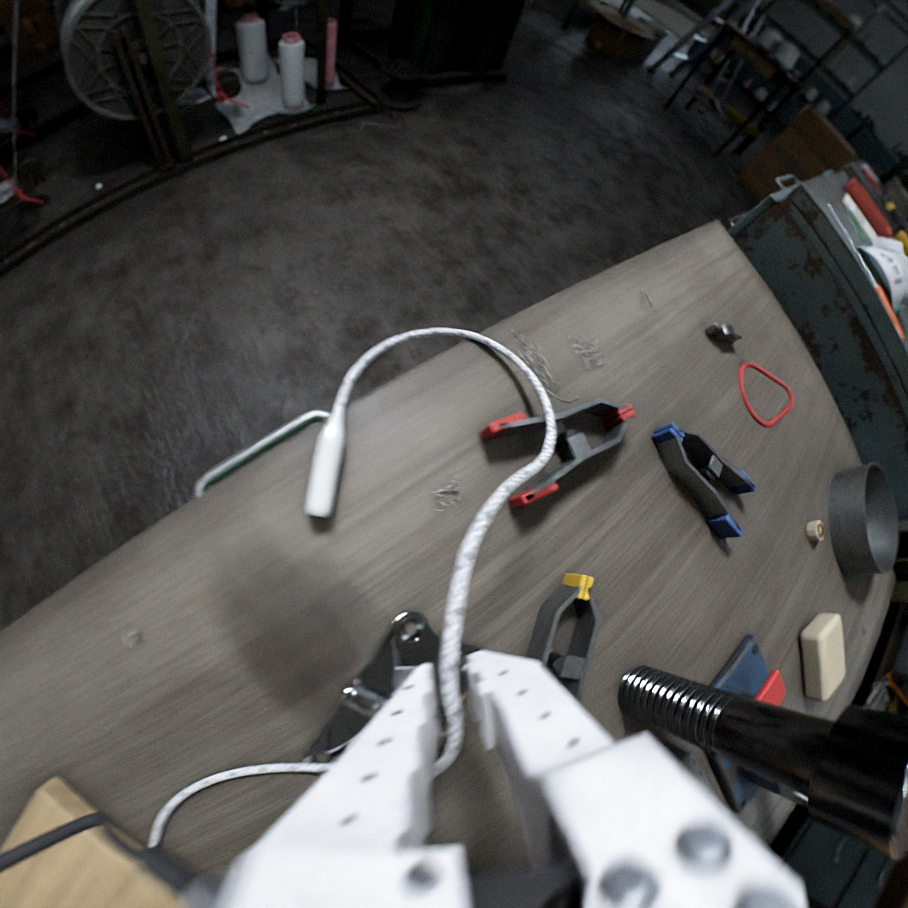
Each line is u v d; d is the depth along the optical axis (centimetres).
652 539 19.0
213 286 100.4
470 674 8.7
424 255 116.8
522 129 149.1
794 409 25.0
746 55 135.3
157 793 11.3
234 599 14.4
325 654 14.6
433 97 143.8
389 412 17.7
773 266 33.3
